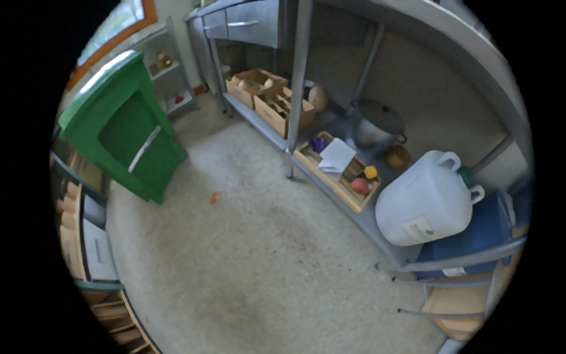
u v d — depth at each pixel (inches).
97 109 6.92
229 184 32.79
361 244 27.82
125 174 15.35
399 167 25.11
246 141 39.34
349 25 12.94
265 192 32.51
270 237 27.85
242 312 19.59
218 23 14.21
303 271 24.87
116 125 13.16
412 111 22.22
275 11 8.05
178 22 22.52
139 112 17.79
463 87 10.57
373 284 23.25
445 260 9.93
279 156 37.48
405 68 17.97
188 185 31.70
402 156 24.28
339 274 24.66
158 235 24.53
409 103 21.80
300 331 18.24
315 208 31.44
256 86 31.44
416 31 5.43
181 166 34.15
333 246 27.56
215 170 34.32
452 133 16.85
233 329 17.20
